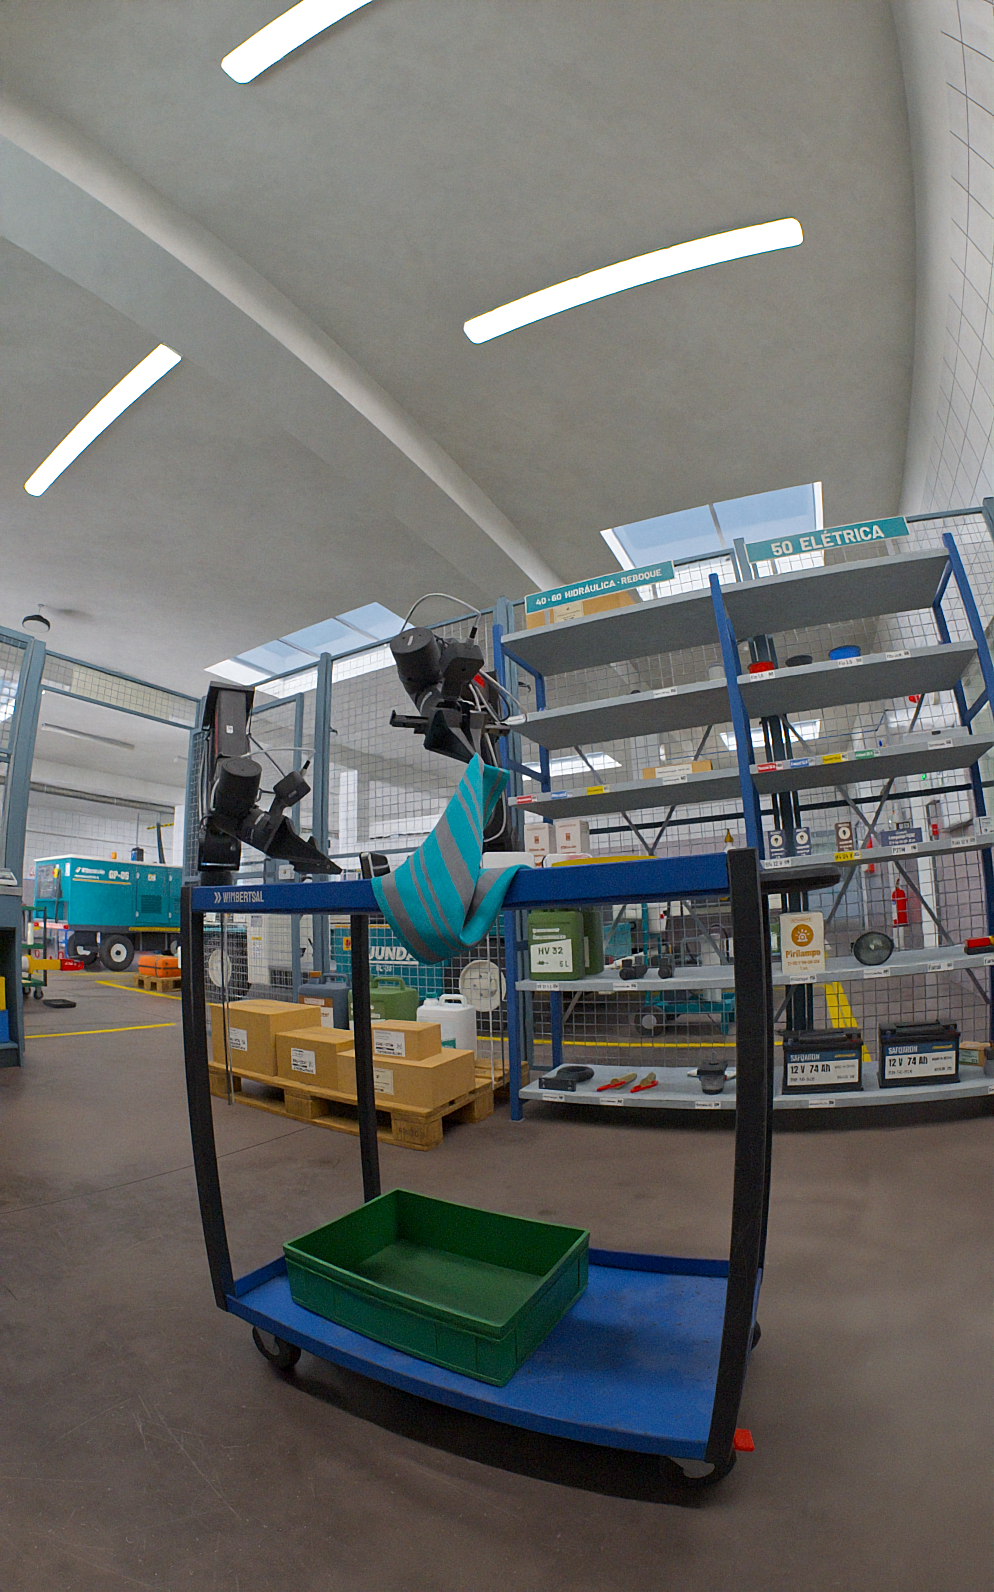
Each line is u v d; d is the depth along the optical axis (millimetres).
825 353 2368
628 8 862
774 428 2988
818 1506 349
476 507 3575
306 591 4816
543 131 1395
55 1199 1183
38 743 8199
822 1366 626
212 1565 290
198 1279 966
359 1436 575
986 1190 1004
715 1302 738
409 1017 2712
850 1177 1294
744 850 535
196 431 2881
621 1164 1652
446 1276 888
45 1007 4118
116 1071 2567
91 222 1297
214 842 1047
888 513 3649
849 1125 1656
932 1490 303
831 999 3990
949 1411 427
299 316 2191
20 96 797
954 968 1524
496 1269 910
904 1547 235
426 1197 1019
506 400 2896
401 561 4480
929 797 4101
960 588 1655
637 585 2232
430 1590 300
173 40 827
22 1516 261
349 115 1285
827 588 1990
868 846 8761
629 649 2571
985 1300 635
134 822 15460
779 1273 937
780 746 2324
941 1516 256
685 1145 1745
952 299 1556
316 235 1811
